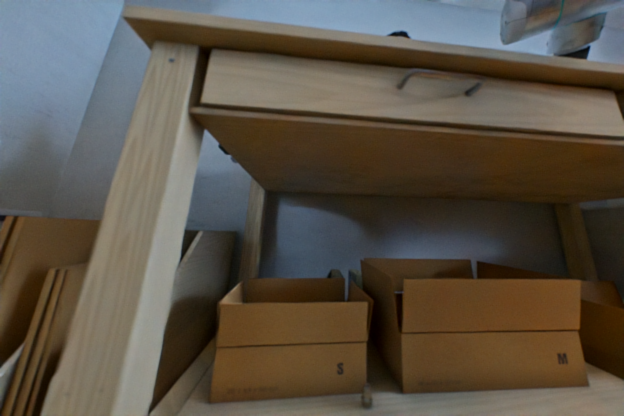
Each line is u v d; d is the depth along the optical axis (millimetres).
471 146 373
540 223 1055
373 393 357
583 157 412
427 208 1009
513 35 525
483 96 334
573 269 957
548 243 1034
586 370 432
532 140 344
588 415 323
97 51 977
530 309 397
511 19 504
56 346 360
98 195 868
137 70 1014
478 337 388
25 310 388
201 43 300
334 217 951
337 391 352
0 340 358
